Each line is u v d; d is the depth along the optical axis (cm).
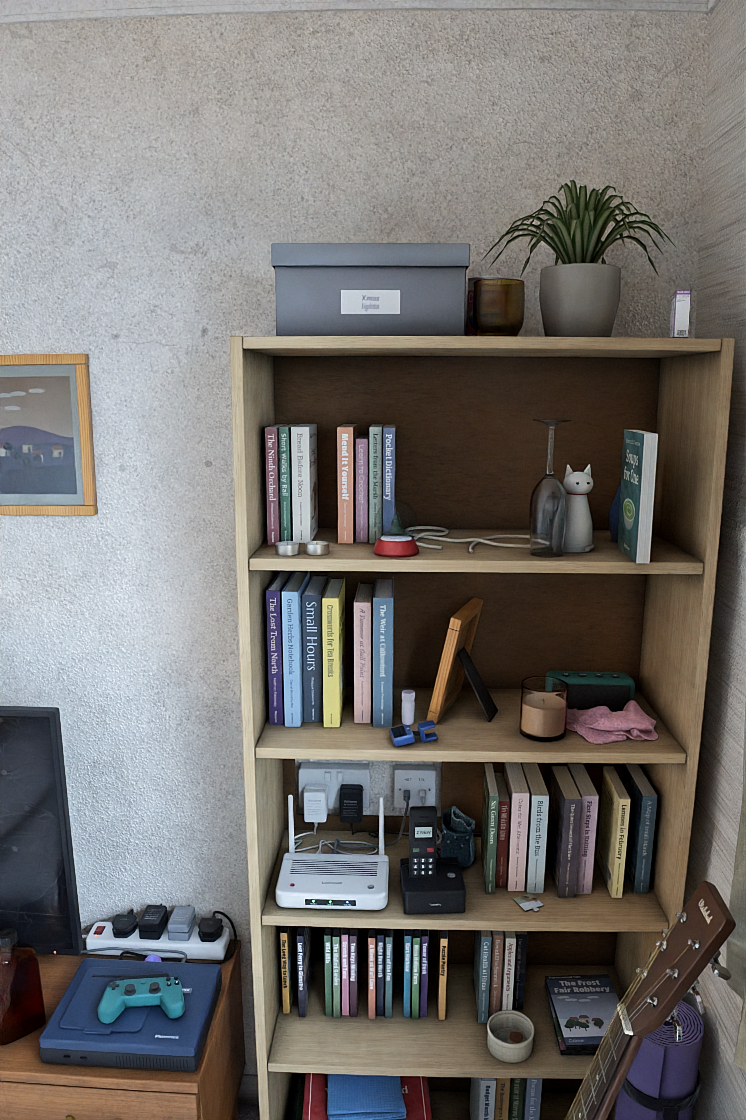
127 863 174.6
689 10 136.6
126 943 165.8
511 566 126.2
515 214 145.4
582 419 149.8
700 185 143.1
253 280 149.3
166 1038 137.7
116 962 156.6
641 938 153.6
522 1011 159.6
